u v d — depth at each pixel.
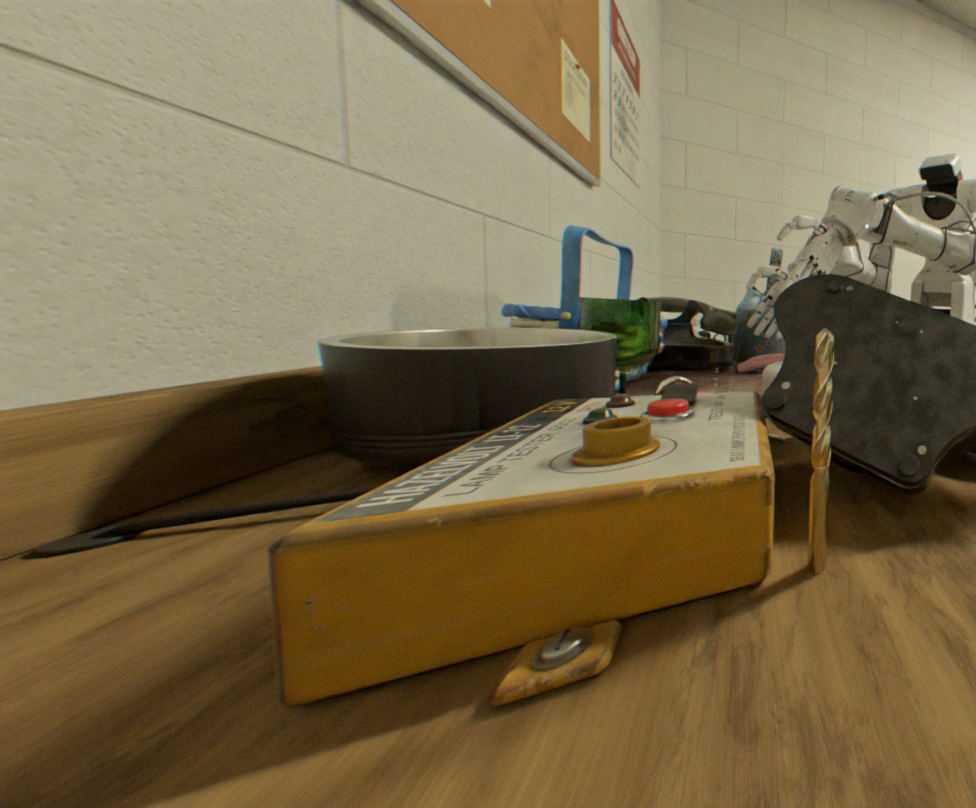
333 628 0.118
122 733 0.110
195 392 0.231
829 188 1.909
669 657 0.143
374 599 0.122
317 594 0.116
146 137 0.230
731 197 1.708
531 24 0.596
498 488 0.146
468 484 0.148
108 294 0.217
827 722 0.123
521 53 0.571
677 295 1.644
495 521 0.134
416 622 0.127
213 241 0.260
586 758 0.110
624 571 0.153
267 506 0.209
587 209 0.866
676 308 0.751
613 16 0.996
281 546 0.113
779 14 1.735
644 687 0.131
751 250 1.766
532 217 0.645
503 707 0.123
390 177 0.388
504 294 0.574
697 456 0.187
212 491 0.237
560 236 0.743
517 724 0.118
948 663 0.147
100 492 0.197
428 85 0.431
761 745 0.116
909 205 1.204
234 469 0.249
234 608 0.154
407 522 0.126
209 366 0.259
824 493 0.191
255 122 0.281
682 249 1.637
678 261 1.634
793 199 1.833
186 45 0.246
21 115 0.190
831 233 0.692
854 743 0.118
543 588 0.142
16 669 0.126
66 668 0.127
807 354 0.291
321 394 0.300
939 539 0.228
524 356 0.286
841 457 0.259
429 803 0.099
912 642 0.155
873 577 0.192
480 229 0.520
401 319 0.403
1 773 0.100
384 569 0.122
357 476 0.266
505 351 0.277
